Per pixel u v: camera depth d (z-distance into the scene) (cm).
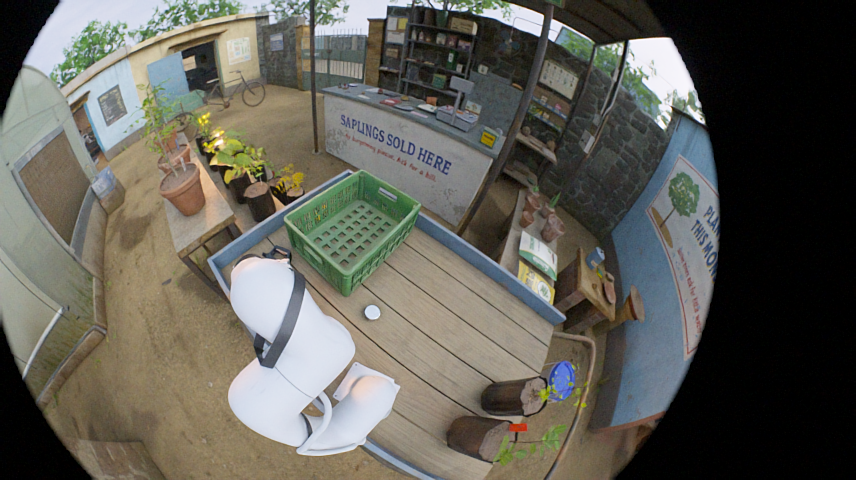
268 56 517.5
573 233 195.3
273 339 16.9
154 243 158.3
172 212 72.4
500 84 187.9
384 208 95.9
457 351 54.2
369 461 67.0
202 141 134.8
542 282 88.2
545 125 196.3
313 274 72.2
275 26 416.6
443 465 27.8
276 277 18.5
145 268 137.6
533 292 59.0
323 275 69.6
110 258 133.9
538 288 85.8
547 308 55.1
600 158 144.0
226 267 70.9
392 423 39.9
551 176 224.6
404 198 78.1
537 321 57.5
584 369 77.7
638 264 79.1
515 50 155.2
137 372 74.0
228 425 72.8
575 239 187.4
